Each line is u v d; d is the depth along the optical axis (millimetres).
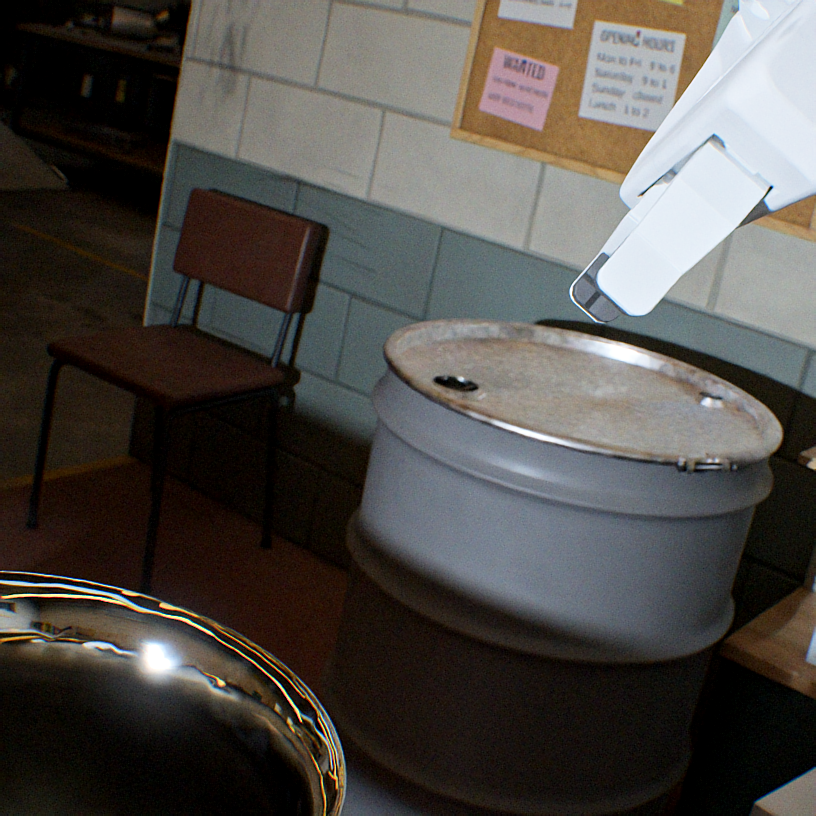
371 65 2922
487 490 1750
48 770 457
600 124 2597
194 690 442
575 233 2683
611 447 1698
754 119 297
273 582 3025
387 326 2995
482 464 1741
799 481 2477
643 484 1729
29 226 5982
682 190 342
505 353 2150
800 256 2414
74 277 5260
